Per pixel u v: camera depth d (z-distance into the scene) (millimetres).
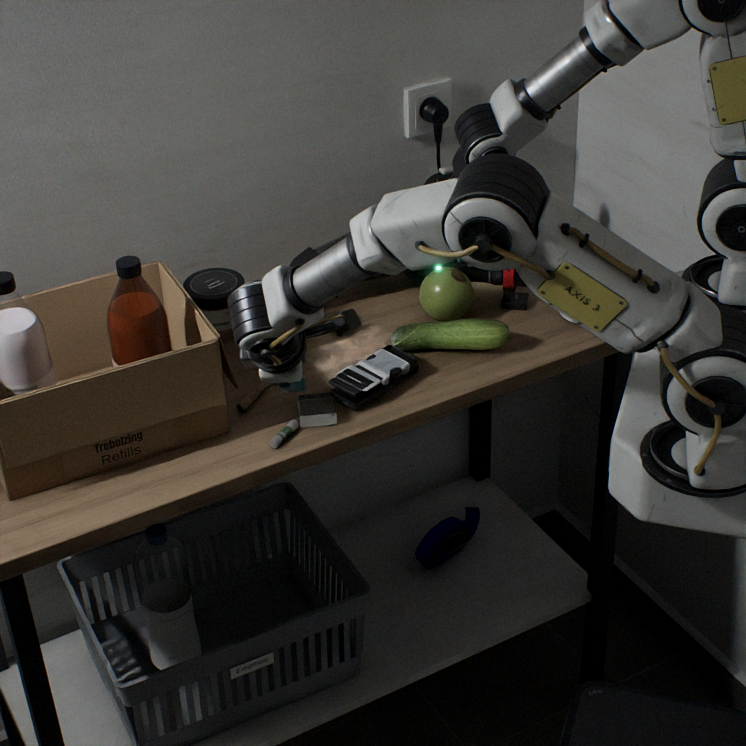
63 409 1666
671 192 2140
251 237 2088
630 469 1415
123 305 1757
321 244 2162
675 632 2516
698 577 2410
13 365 1728
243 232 2076
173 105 1912
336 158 2095
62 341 1889
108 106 1864
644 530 2520
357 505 2497
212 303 1957
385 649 2215
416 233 1287
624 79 2157
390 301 2073
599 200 2320
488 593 2314
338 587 2170
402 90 2094
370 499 2506
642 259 1292
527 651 2550
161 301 1929
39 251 1920
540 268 1255
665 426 1435
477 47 2125
